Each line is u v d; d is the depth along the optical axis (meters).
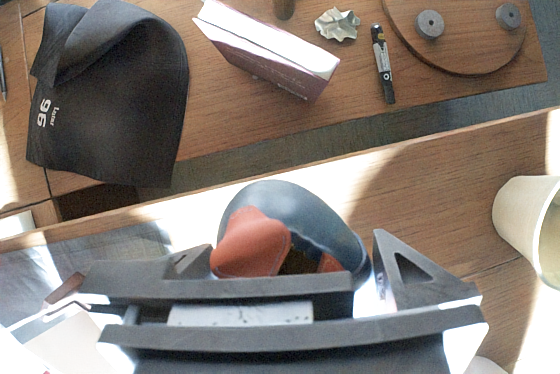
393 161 0.269
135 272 0.100
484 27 0.514
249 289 0.091
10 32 0.528
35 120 0.524
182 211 0.273
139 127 0.543
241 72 0.543
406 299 0.110
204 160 1.019
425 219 0.274
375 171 0.270
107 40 0.471
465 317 0.073
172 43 0.501
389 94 0.529
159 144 0.553
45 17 0.509
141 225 0.274
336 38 0.528
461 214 0.274
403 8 0.512
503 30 0.514
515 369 0.295
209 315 0.087
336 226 0.141
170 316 0.087
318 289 0.089
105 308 0.099
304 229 0.128
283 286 0.091
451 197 0.272
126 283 0.096
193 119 0.551
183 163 1.020
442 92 0.546
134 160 0.555
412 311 0.087
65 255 0.278
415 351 0.072
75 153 0.538
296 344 0.075
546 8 0.955
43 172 0.561
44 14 0.526
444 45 0.519
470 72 0.524
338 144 1.014
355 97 0.548
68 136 0.521
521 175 0.270
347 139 1.012
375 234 0.142
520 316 0.287
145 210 0.273
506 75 0.541
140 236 0.275
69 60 0.484
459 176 0.270
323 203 0.151
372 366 0.071
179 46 0.516
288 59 0.330
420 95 0.547
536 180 0.226
